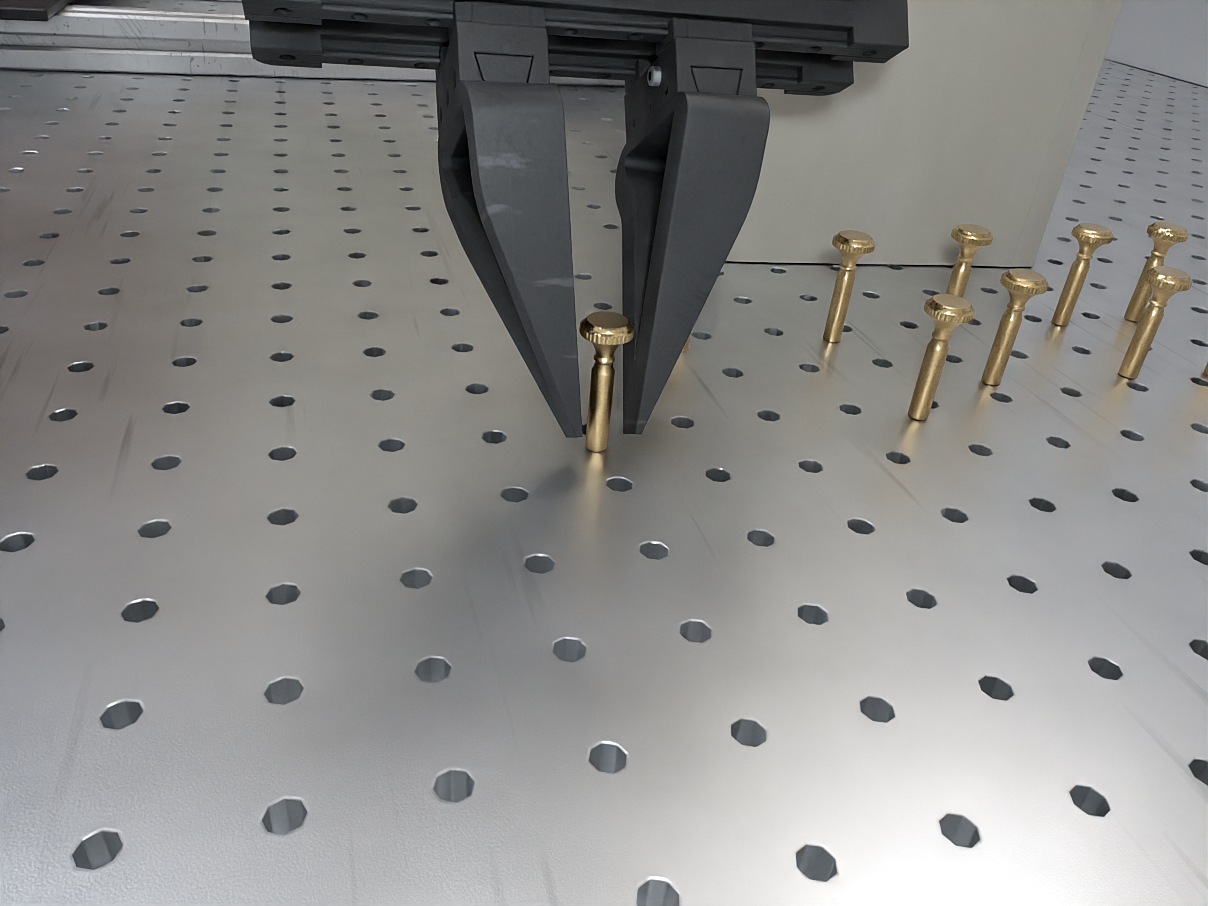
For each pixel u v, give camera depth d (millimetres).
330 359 262
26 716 151
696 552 201
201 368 251
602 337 212
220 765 146
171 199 361
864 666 176
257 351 262
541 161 195
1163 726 169
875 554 206
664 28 211
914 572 202
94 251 312
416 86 567
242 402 238
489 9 195
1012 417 266
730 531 209
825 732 162
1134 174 525
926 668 177
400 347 271
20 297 279
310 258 323
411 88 558
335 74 559
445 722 157
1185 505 234
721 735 159
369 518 202
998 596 197
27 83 493
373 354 271
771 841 143
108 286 290
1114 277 375
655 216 236
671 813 145
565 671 169
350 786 145
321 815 140
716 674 171
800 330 305
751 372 276
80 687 157
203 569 184
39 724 150
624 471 226
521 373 264
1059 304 325
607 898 133
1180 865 145
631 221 236
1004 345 275
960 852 144
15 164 381
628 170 243
